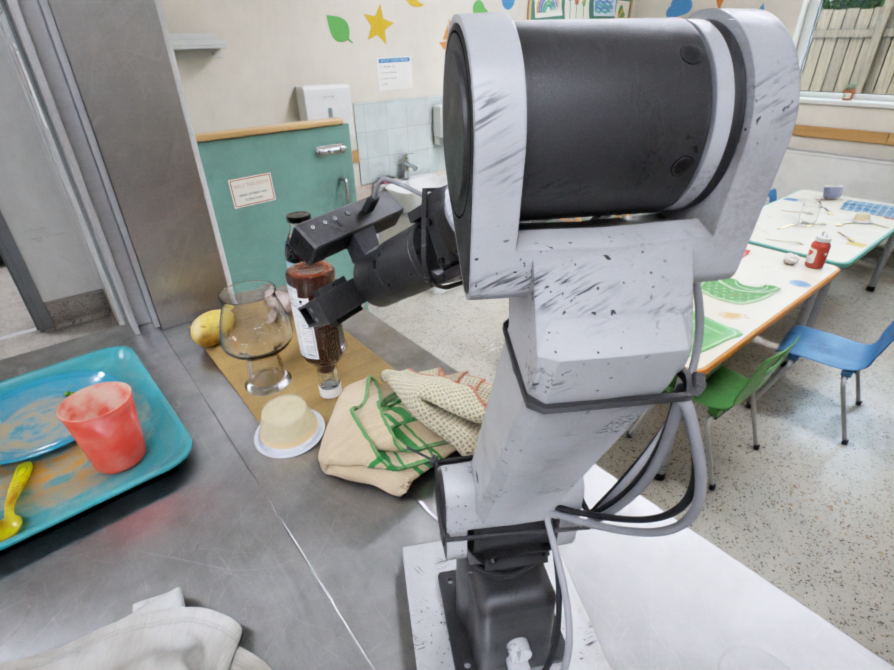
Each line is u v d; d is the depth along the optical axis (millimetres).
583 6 3630
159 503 553
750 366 2346
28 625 438
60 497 558
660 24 140
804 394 2156
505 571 360
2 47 2270
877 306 2834
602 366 155
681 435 1950
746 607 439
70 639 427
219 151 1838
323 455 568
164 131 782
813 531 1562
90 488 568
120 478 581
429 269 413
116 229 830
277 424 605
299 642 421
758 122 136
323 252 451
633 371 159
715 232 155
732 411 2068
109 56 707
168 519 534
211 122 2424
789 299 1847
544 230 157
